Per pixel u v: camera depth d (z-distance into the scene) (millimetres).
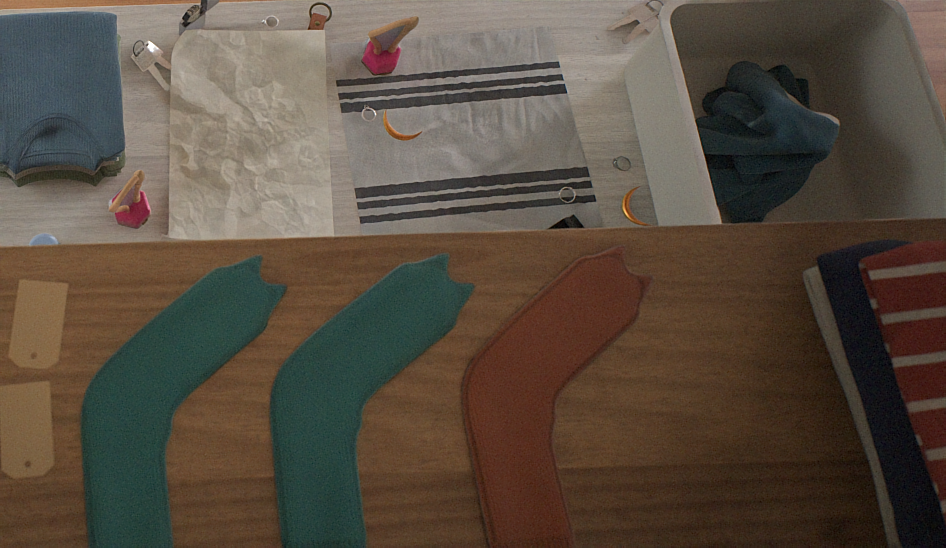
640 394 564
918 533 506
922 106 967
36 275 596
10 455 557
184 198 1070
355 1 1161
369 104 1109
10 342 581
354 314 577
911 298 521
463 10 1154
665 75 1009
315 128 1100
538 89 1113
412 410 563
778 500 541
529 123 1097
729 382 565
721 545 533
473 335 578
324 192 1072
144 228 1061
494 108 1105
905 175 987
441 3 1158
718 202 1035
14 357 577
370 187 1073
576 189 1067
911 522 507
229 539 539
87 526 539
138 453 552
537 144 1088
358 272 593
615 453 552
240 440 558
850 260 556
